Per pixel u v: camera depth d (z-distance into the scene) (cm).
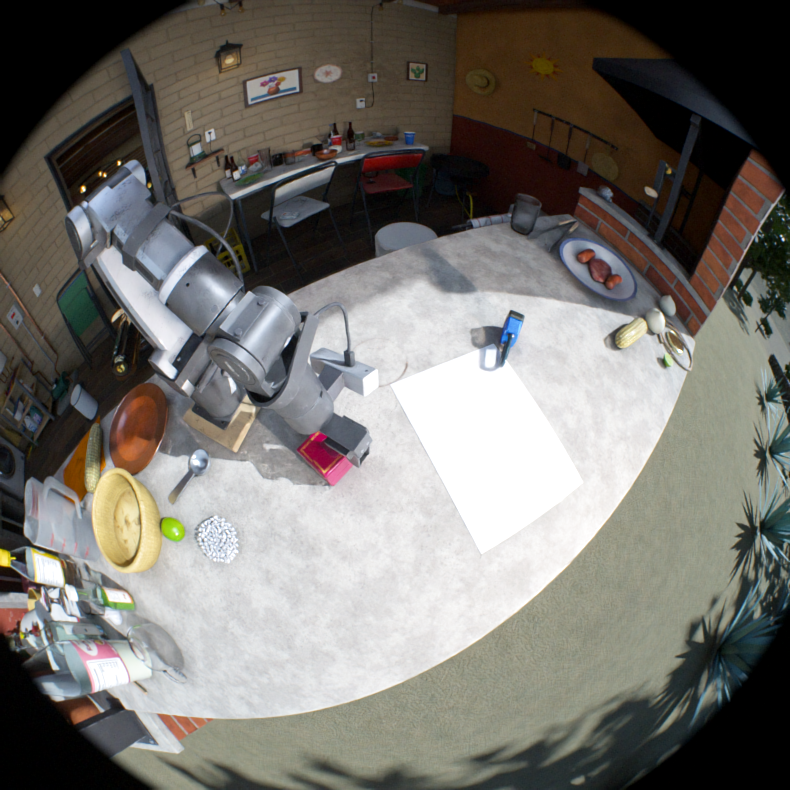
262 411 48.9
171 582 34.2
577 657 85.1
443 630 33.6
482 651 96.1
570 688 73.5
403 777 44.6
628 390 51.2
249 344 22.0
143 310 25.8
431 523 41.1
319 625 33.9
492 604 35.1
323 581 37.1
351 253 206.7
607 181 123.7
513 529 40.2
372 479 44.1
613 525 119.1
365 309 58.9
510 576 37.0
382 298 60.3
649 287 71.1
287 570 37.6
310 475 44.2
